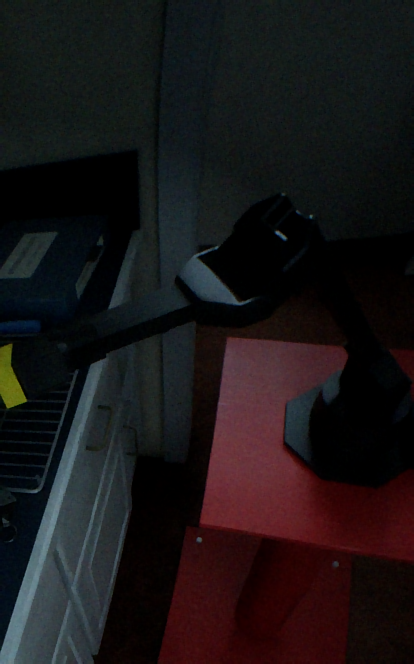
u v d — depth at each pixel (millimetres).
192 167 826
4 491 535
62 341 442
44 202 964
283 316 1884
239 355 801
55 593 825
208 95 757
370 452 624
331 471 654
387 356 514
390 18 1414
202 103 752
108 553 1244
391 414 588
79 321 452
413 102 1520
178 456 1653
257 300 392
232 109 1611
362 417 597
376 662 1243
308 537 631
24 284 870
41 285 855
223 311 407
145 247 1016
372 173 1665
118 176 874
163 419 1534
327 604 1339
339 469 652
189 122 770
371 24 1424
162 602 1490
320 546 628
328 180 1710
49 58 760
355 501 634
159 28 704
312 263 371
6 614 642
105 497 1120
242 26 1464
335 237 1865
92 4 703
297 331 1829
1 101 827
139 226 959
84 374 797
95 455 940
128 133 819
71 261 871
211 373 1834
